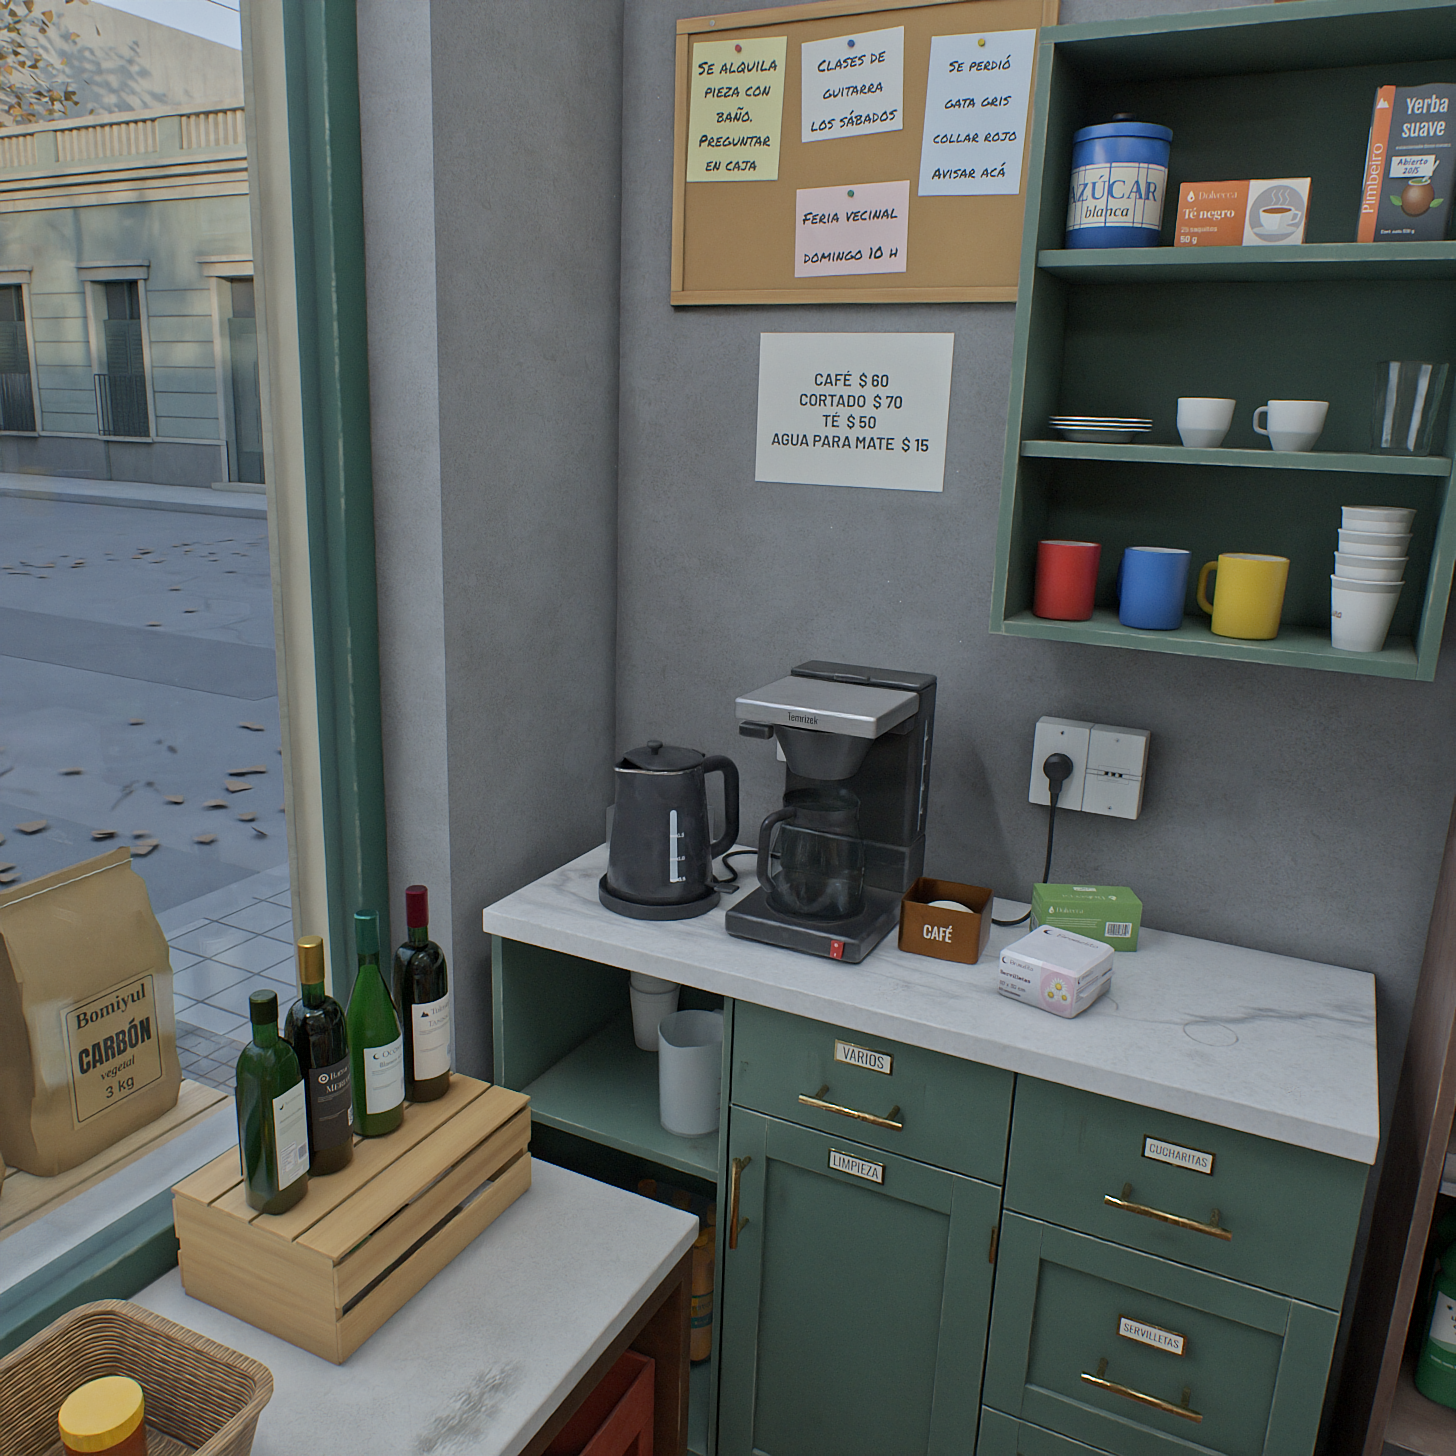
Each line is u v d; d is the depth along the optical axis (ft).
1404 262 4.248
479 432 5.502
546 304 5.809
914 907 5.364
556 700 6.368
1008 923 5.734
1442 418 4.785
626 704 6.880
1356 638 4.609
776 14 5.636
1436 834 5.145
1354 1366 5.323
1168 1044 4.698
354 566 5.447
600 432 6.380
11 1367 4.020
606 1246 5.289
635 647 6.774
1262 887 5.516
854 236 5.702
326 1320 4.546
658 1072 6.385
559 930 5.571
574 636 6.435
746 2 5.739
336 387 5.215
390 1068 5.123
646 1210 5.537
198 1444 4.139
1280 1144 4.342
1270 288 4.963
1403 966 5.313
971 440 5.692
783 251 5.879
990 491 5.702
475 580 5.628
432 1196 4.941
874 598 6.075
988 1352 5.078
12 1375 4.021
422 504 5.383
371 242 5.213
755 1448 5.812
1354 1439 4.909
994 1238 4.930
